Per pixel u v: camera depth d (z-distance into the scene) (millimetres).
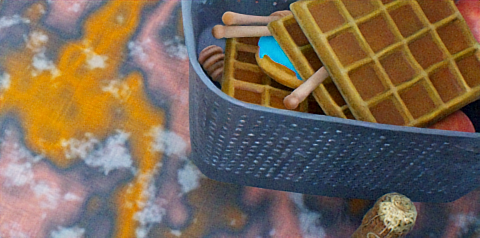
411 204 717
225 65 1083
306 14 963
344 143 911
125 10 1174
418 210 1058
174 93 1120
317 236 1039
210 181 1067
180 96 1119
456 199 1053
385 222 711
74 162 1072
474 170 953
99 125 1096
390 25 975
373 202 1061
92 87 1120
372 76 955
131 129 1095
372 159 941
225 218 1046
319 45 956
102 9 1174
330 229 1043
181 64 1140
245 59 1098
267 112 874
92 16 1168
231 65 1074
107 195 1054
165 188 1061
